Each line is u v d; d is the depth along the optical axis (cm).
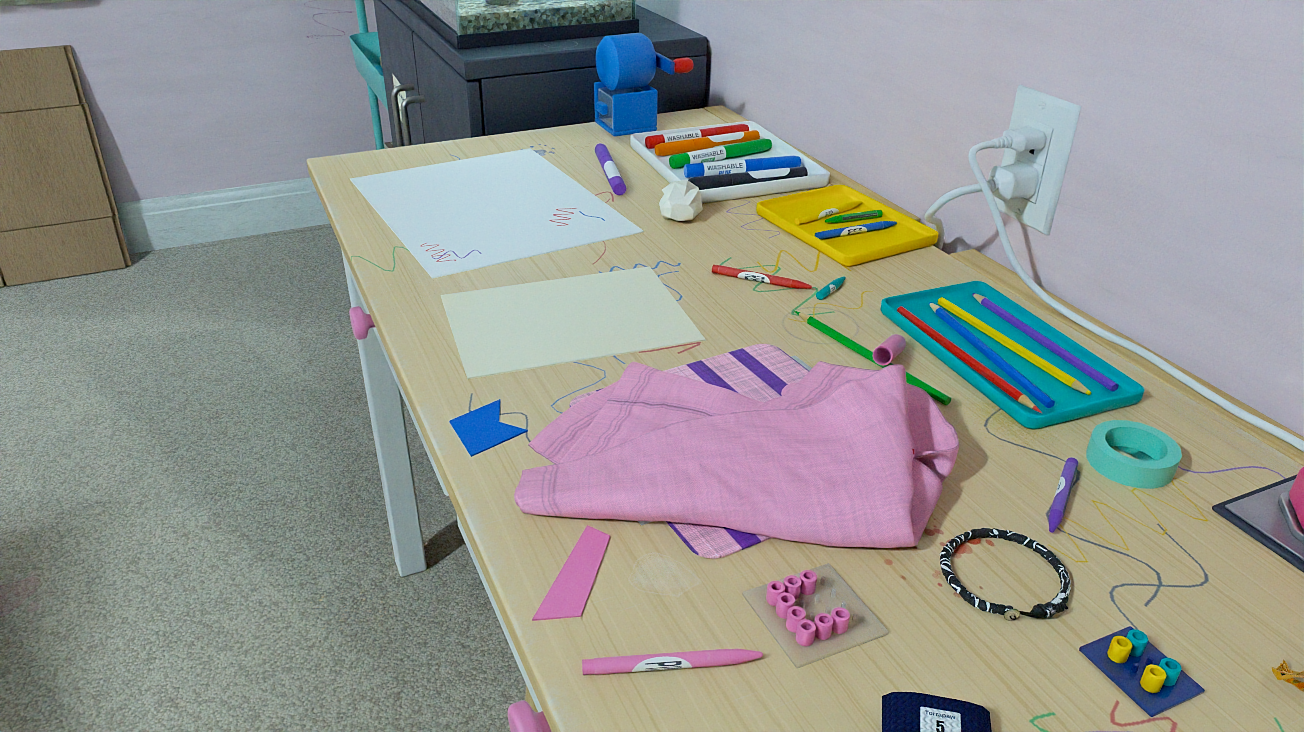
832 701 47.0
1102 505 59.9
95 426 172.9
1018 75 84.1
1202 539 57.3
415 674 126.0
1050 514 58.1
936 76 93.6
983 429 66.8
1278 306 67.1
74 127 213.7
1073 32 77.9
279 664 127.2
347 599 137.3
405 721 119.7
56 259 220.7
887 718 45.2
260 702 122.0
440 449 64.3
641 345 75.9
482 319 79.3
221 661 127.6
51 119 211.4
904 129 99.6
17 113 208.5
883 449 58.0
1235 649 50.1
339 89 237.5
